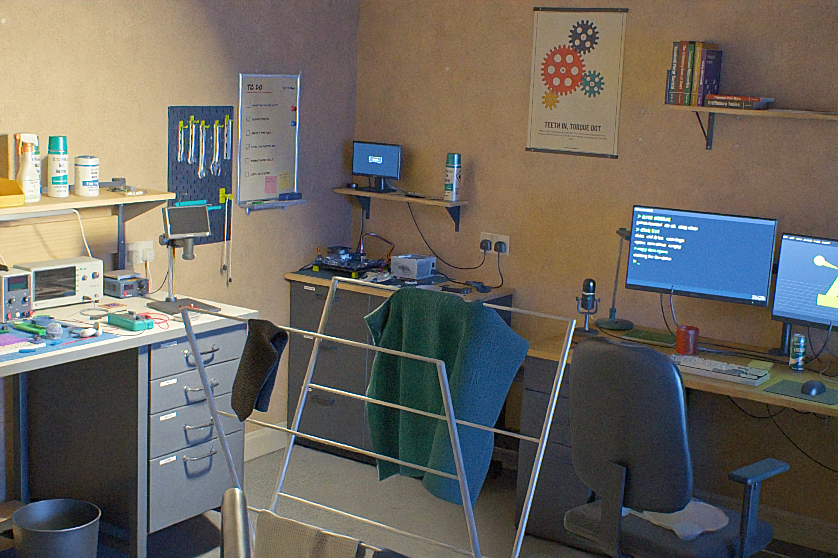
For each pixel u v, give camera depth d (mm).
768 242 4403
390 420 2737
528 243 5265
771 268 4407
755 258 4429
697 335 4500
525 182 5237
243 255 5206
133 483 3942
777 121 4589
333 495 5020
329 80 5519
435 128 5465
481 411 2584
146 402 3910
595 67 4981
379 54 5590
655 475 3458
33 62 4185
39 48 4197
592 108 5011
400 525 4734
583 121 5041
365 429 5304
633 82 4899
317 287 5361
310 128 5456
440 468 2594
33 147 4039
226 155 5016
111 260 4600
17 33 4115
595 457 3608
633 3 4858
